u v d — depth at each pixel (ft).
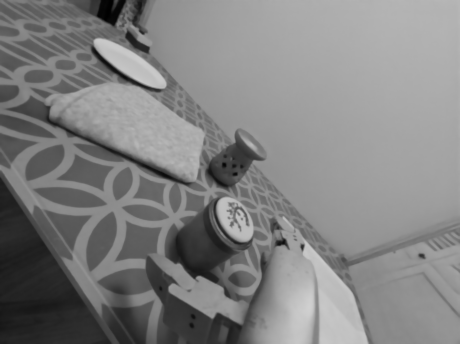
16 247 2.064
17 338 1.684
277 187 2.125
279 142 1.980
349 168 1.740
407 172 1.551
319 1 1.525
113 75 1.366
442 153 1.424
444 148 1.411
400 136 1.511
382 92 1.492
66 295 2.070
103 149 0.833
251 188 1.647
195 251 0.668
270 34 1.752
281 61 1.769
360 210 1.790
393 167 1.585
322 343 0.922
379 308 3.259
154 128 1.073
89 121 0.786
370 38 1.442
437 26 1.271
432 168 1.472
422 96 1.393
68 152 0.710
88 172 0.709
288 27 1.671
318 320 0.302
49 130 0.720
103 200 0.674
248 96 2.005
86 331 1.988
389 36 1.391
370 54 1.466
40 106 0.766
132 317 0.505
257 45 1.830
